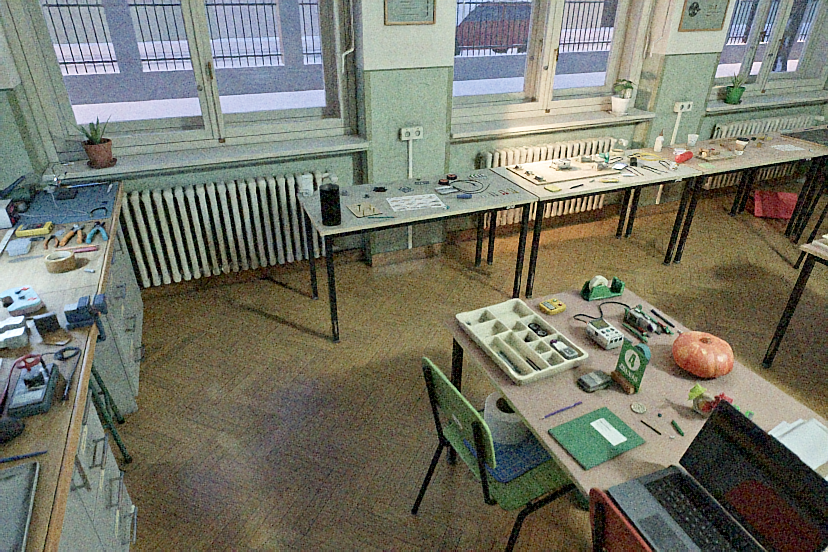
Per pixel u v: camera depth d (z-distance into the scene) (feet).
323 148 10.632
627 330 6.184
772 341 9.096
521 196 10.074
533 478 5.395
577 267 12.560
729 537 3.822
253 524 6.546
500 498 5.182
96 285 6.115
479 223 11.997
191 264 11.272
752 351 9.715
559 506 6.800
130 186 10.104
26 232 7.246
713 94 15.176
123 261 9.203
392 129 11.159
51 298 5.858
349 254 12.607
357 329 10.250
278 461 7.410
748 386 5.332
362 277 12.065
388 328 10.287
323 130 11.255
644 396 5.192
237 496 6.901
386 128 11.096
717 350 5.325
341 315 10.679
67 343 5.132
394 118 11.064
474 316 6.316
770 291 11.631
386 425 8.028
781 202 15.310
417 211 9.376
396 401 8.490
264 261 11.409
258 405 8.389
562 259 12.922
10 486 3.664
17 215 7.608
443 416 8.202
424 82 10.959
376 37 10.171
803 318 10.692
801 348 9.805
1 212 7.357
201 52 9.688
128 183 10.066
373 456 7.500
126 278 9.165
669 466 4.375
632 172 11.382
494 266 12.578
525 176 11.004
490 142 12.776
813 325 10.474
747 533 3.823
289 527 6.513
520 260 10.711
